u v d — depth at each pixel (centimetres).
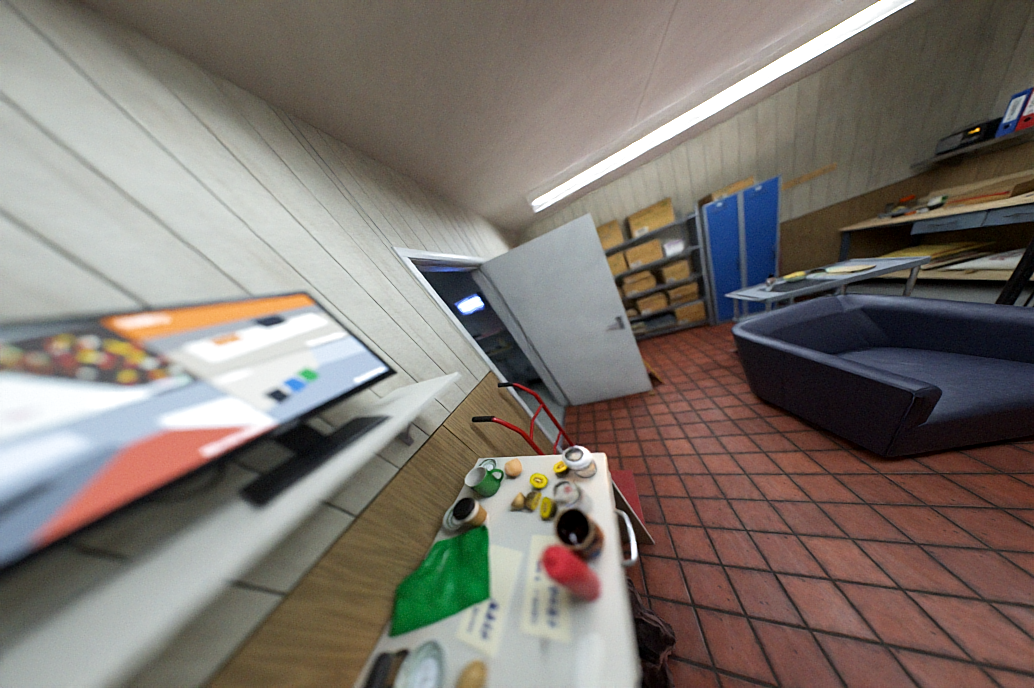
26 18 35.3
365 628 43.0
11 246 28.2
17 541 18.9
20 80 32.9
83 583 25.1
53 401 21.4
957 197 165.0
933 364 99.3
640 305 293.5
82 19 40.2
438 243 120.2
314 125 76.3
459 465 77.3
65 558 24.8
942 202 179.7
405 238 97.3
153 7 44.3
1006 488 81.2
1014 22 148.4
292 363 36.2
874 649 63.3
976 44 162.0
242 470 37.4
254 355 33.0
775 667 66.2
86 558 25.7
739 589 82.2
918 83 176.0
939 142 183.6
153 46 47.4
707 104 146.1
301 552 39.6
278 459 41.3
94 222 33.9
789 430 129.4
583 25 78.4
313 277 58.3
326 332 41.3
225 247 45.6
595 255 148.6
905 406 80.5
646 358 276.2
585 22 77.7
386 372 48.6
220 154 50.7
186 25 47.7
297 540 39.7
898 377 81.2
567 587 33.1
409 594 47.7
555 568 32.6
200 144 48.2
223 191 48.7
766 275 242.2
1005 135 153.7
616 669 30.8
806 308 134.2
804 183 221.2
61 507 20.5
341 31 57.3
